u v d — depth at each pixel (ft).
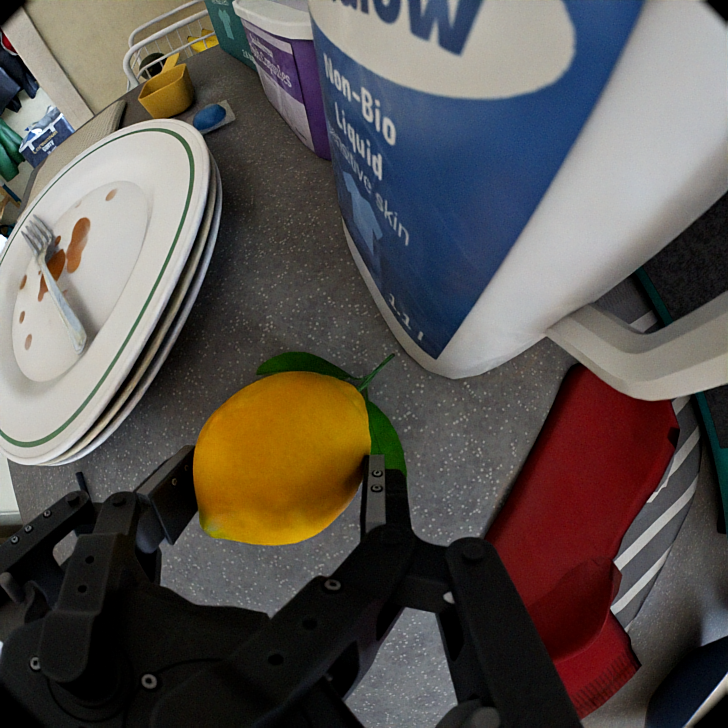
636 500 0.390
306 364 0.484
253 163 0.644
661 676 0.264
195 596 0.411
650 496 0.375
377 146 0.204
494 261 0.181
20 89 1.793
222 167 0.649
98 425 0.385
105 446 0.484
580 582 0.365
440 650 0.379
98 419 0.391
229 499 0.272
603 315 0.228
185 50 1.323
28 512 0.436
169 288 0.405
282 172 0.629
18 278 0.510
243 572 0.427
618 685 0.277
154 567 0.224
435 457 0.470
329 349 0.519
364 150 0.231
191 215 0.444
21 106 2.091
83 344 0.407
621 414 0.448
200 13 0.767
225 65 0.847
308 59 0.369
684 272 0.351
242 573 0.426
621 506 0.399
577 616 0.324
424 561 0.212
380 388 0.500
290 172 0.628
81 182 0.556
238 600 0.412
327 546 0.439
